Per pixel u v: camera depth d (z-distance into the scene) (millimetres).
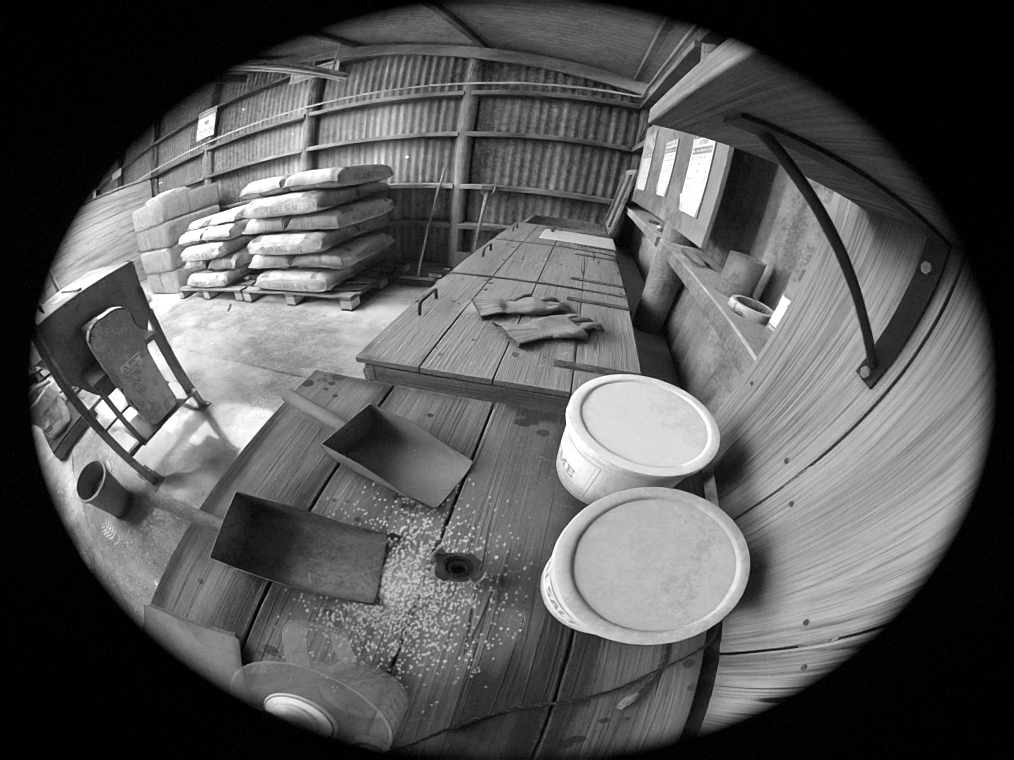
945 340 105
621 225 2493
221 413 1421
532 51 1331
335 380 552
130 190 1883
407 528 355
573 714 160
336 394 524
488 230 2751
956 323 91
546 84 1595
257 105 1712
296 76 1396
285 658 176
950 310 96
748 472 366
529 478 433
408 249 3159
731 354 498
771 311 544
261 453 406
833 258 247
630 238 2592
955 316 91
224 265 2319
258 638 187
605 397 394
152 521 812
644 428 357
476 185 2436
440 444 435
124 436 1111
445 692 182
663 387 418
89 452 914
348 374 1788
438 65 1562
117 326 648
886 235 155
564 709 168
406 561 319
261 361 1807
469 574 287
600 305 1037
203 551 258
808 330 302
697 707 240
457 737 124
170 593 183
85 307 555
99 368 656
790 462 290
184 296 2522
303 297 2469
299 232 2015
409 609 269
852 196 154
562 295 1072
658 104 148
